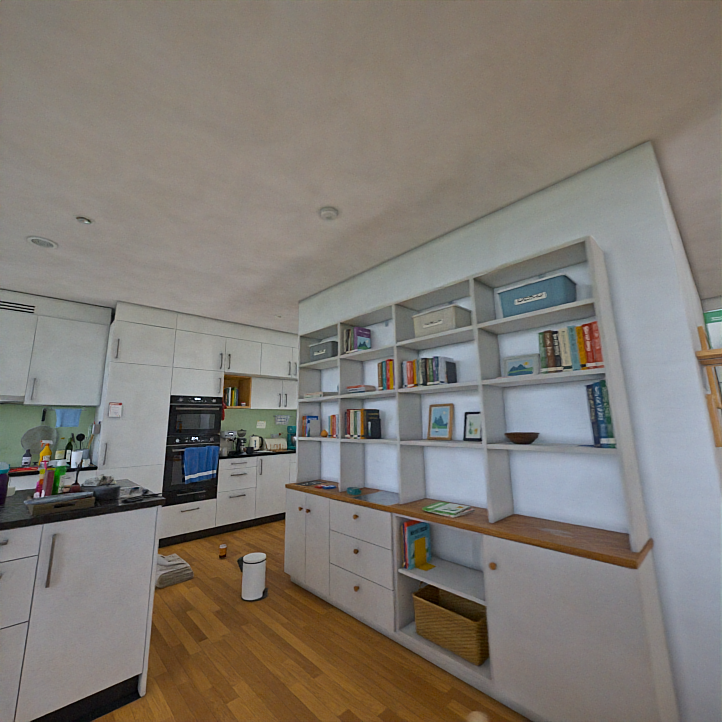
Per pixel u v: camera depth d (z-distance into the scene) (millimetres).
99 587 1634
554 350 1698
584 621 1371
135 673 1677
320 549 2573
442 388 2112
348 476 2706
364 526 2280
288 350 5126
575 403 1794
